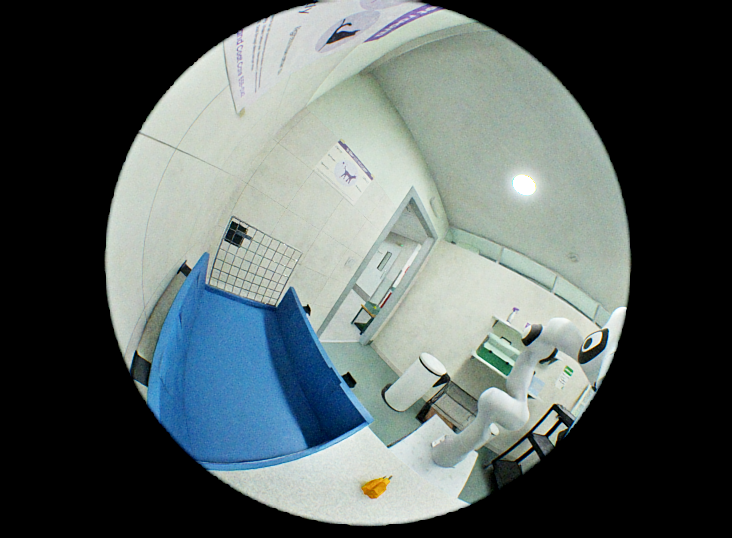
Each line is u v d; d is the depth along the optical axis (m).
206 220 0.364
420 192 1.536
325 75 0.293
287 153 0.675
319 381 0.249
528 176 0.626
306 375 0.272
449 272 2.036
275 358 0.296
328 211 1.019
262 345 0.303
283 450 0.092
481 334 1.440
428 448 0.269
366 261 1.453
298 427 0.158
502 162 0.742
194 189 0.171
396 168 1.203
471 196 1.389
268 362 0.270
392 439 0.713
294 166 0.740
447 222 2.256
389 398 1.203
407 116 0.928
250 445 0.066
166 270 0.146
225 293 0.328
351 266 1.359
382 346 2.204
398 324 2.209
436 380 1.104
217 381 0.130
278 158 0.658
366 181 1.091
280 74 0.120
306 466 0.080
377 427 0.819
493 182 0.992
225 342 0.220
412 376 1.202
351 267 1.364
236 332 0.271
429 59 0.314
